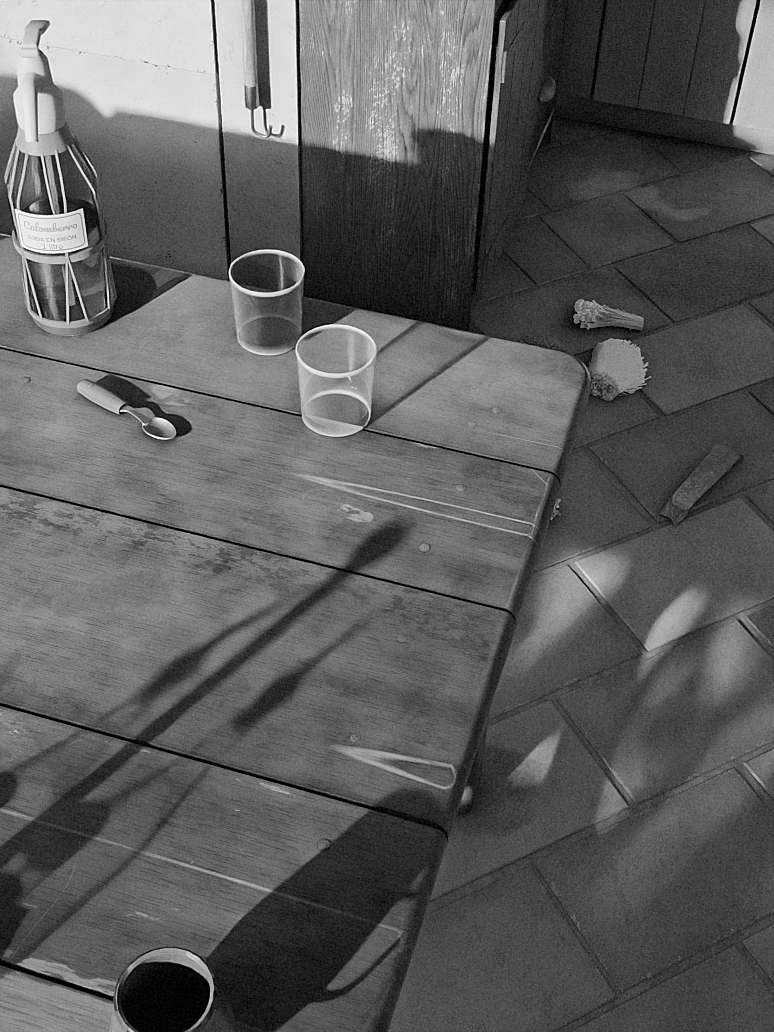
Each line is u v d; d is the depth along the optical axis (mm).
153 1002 960
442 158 2539
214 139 2659
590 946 1867
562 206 3132
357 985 999
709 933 1883
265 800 1106
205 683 1186
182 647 1213
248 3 2388
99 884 1050
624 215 3111
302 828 1089
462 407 1448
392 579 1276
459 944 1861
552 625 2260
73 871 1058
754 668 2208
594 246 3023
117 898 1043
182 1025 966
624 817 2011
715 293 2913
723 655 2225
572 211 3117
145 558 1286
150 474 1366
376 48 2429
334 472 1375
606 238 3045
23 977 996
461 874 1936
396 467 1382
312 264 2792
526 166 2908
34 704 1166
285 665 1202
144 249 2896
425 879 1065
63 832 1081
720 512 2454
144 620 1233
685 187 3200
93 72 2637
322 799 1109
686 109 3243
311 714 1166
